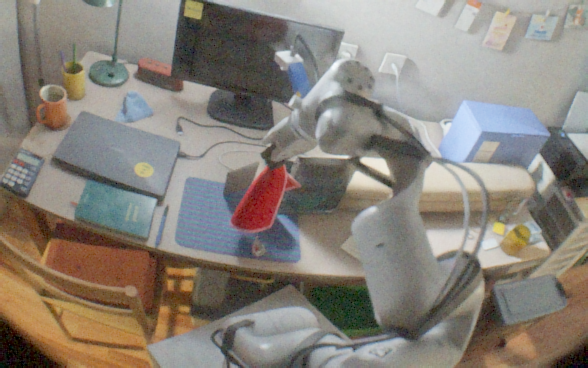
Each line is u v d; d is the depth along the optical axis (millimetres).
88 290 510
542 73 1531
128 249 909
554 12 1422
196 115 1215
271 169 747
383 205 416
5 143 1223
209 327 684
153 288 819
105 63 1260
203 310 1150
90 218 713
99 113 1064
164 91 1272
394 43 1421
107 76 1202
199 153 1065
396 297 324
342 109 522
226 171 1032
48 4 1289
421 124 1491
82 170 830
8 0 1193
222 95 1329
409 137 517
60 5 1294
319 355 391
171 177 946
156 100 1217
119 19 1219
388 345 325
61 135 920
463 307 326
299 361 393
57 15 1308
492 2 1386
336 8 1358
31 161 776
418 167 495
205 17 1155
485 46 1446
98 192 792
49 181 763
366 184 987
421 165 495
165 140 1036
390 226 391
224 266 755
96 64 1237
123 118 1083
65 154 842
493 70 1500
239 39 1187
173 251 734
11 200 1224
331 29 1193
